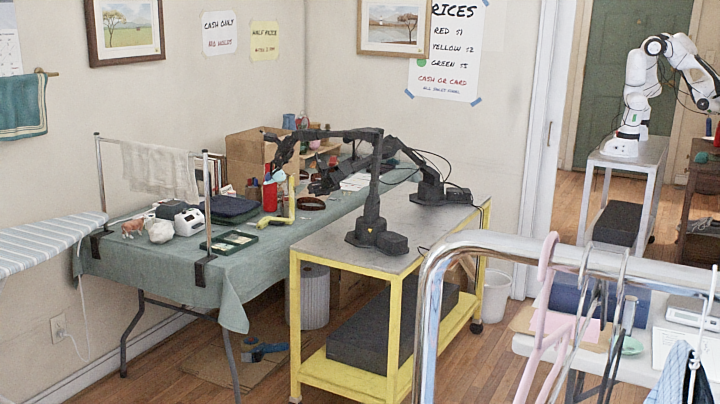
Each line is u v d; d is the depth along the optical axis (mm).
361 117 4103
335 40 4046
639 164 3911
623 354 1921
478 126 3778
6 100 2301
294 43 4037
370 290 4015
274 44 3848
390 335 2470
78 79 2670
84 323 2904
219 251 2560
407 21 3784
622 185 6383
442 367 3212
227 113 3562
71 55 2622
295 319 2672
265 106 3869
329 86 4148
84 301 2884
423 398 679
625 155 4050
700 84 3871
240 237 2723
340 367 2783
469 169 3871
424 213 3009
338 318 3664
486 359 3292
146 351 3256
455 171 3914
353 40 3991
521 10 3505
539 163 3681
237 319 2460
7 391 2609
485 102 3723
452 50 3729
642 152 4177
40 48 2495
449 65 3759
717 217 5519
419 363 669
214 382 3033
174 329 3432
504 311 3793
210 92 3410
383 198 3211
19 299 2590
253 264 2585
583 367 1909
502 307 3634
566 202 5817
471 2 3611
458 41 3700
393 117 4005
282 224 2878
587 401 2973
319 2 4027
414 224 2864
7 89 2296
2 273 2042
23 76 2347
